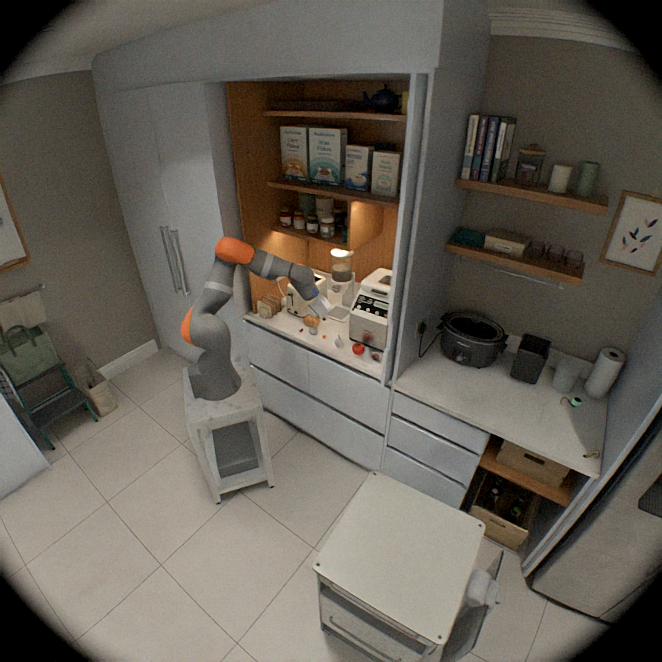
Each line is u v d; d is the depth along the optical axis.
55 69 1.956
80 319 2.711
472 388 1.702
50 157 2.163
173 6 1.192
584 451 1.376
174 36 1.604
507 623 1.565
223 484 2.095
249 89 1.667
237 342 2.486
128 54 1.861
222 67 1.530
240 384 1.942
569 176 1.320
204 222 2.085
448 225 1.625
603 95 1.207
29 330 2.368
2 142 1.883
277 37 1.309
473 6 1.119
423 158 1.187
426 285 1.645
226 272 1.779
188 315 1.722
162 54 1.707
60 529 1.928
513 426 1.502
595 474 1.289
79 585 1.672
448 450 1.741
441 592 1.005
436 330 2.085
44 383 2.609
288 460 2.414
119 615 1.574
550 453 1.378
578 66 1.210
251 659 1.464
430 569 1.064
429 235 1.460
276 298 2.212
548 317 1.744
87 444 2.475
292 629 1.583
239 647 1.506
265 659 1.467
